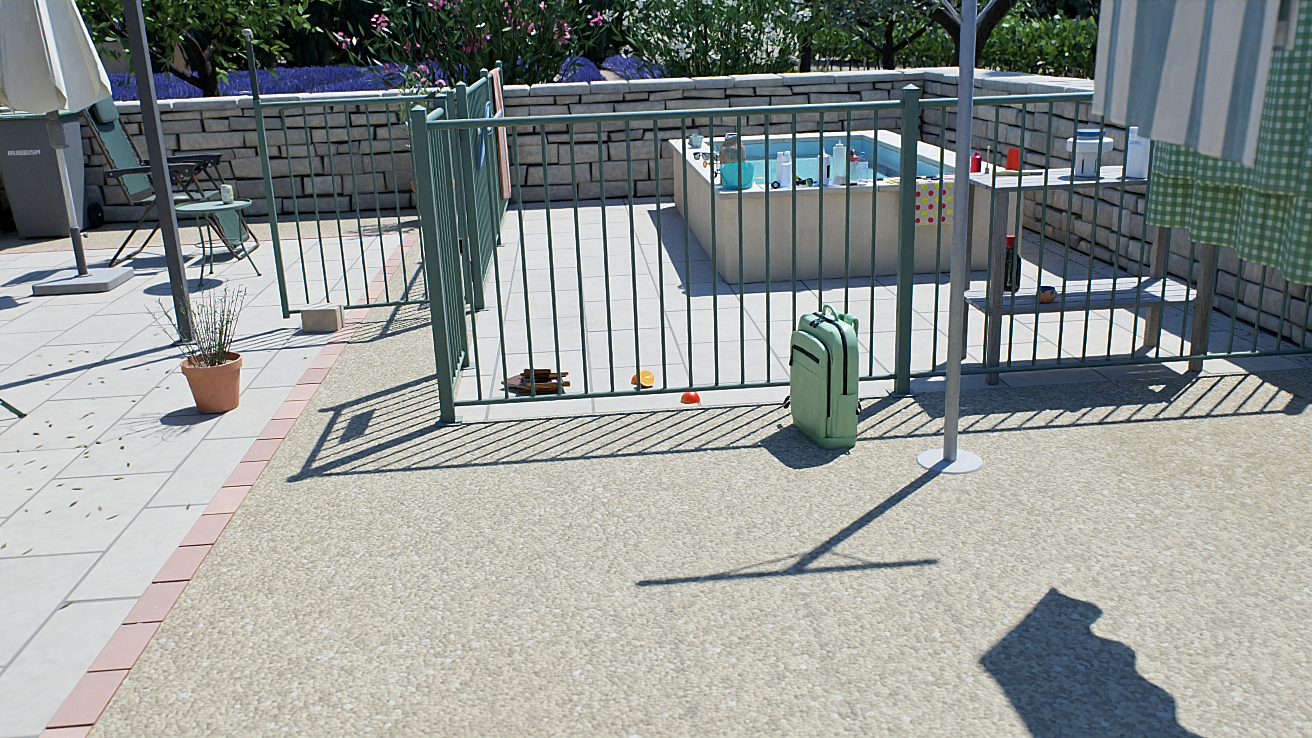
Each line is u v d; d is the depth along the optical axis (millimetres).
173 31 10991
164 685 2554
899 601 2798
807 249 6184
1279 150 2355
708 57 10889
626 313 5670
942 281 6094
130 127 8908
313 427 4198
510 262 7011
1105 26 1744
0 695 2537
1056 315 5335
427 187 3913
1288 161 2343
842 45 34955
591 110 9184
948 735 2273
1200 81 1486
